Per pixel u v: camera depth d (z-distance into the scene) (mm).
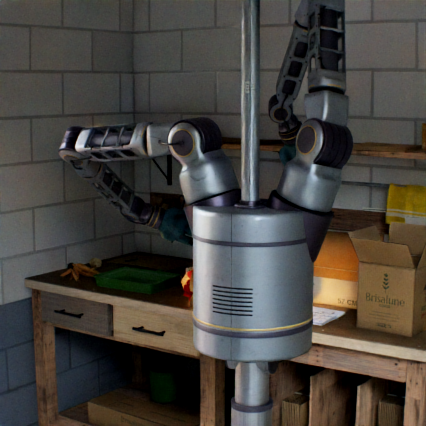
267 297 2271
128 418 3622
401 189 3350
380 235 3257
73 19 3813
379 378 3035
